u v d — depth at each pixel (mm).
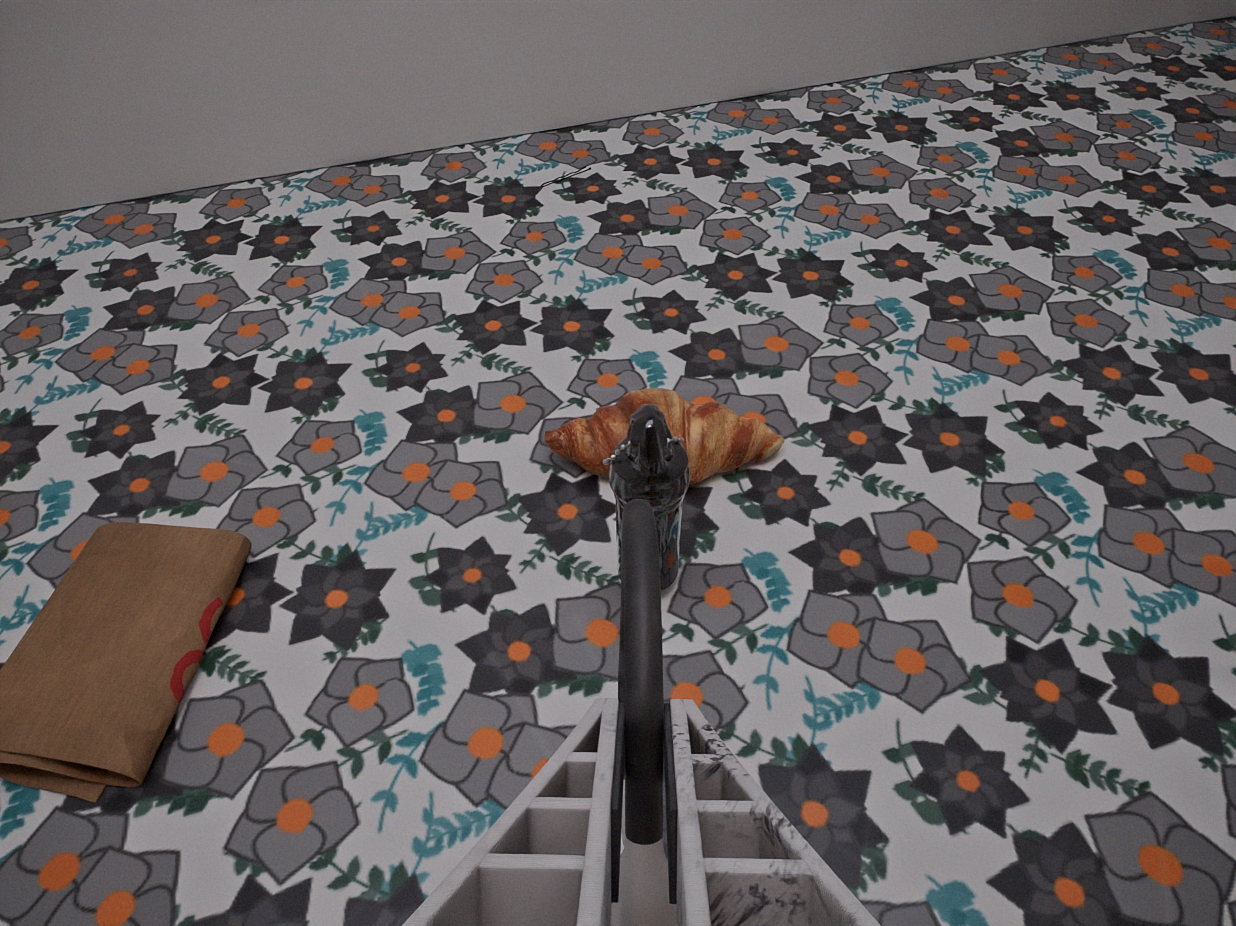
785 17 839
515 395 590
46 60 682
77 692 420
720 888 109
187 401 592
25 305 668
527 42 783
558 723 429
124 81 708
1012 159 790
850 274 676
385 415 579
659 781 157
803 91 890
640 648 156
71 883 383
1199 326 626
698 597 478
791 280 672
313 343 631
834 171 781
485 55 779
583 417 574
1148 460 540
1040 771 409
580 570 491
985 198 746
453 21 753
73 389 602
